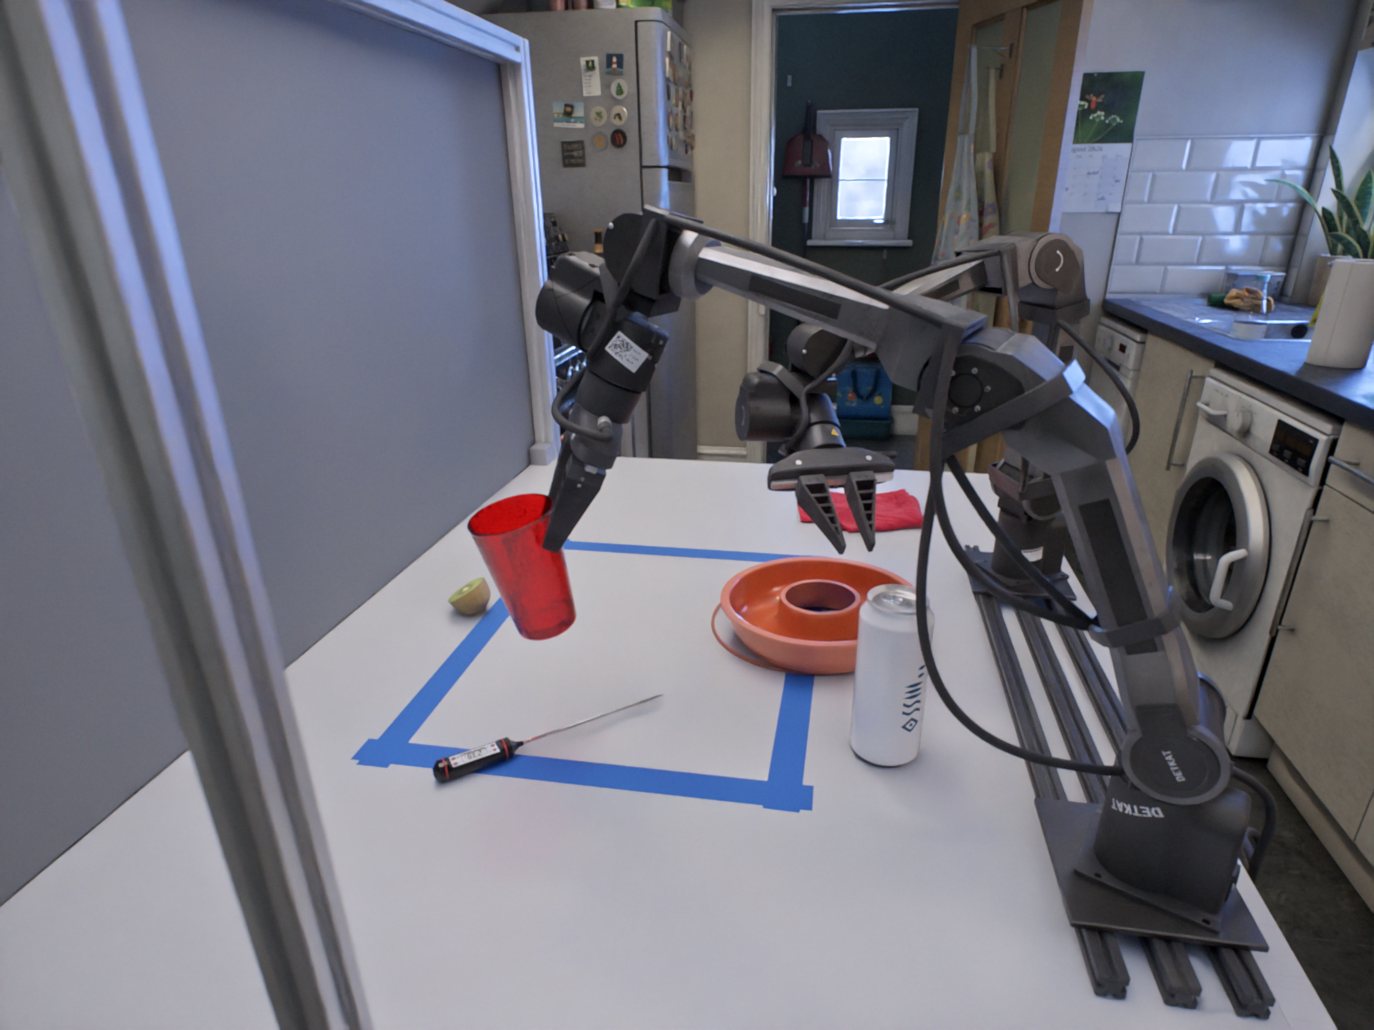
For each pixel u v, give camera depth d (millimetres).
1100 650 942
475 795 717
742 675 893
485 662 921
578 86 2732
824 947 569
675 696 856
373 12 979
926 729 800
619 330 641
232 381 808
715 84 3228
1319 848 1676
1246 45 2677
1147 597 512
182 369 185
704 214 3426
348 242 980
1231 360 2021
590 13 2641
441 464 1243
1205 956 561
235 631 205
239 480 825
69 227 168
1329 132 2708
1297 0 2610
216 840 669
